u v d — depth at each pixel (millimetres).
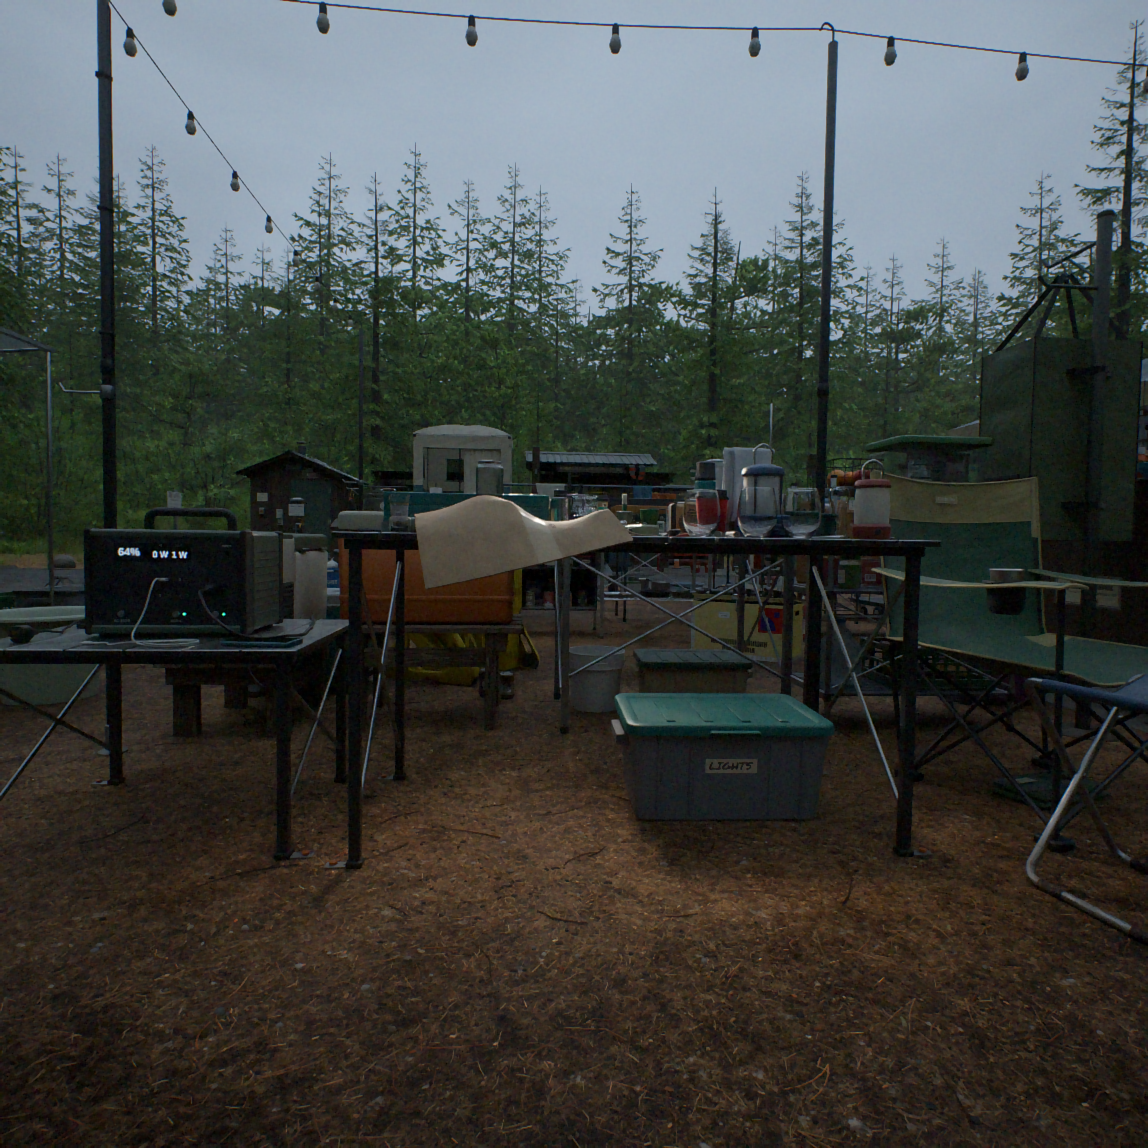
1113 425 2645
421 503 1679
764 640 4117
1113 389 2640
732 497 1814
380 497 4931
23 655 1416
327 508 16582
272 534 1786
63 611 3145
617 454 15779
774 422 29481
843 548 1521
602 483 15746
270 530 16500
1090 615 2596
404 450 25862
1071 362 2621
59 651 1421
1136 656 1942
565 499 1844
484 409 32681
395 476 17894
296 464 16465
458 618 2556
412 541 1449
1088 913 1322
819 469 2349
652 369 34846
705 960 1154
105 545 1591
